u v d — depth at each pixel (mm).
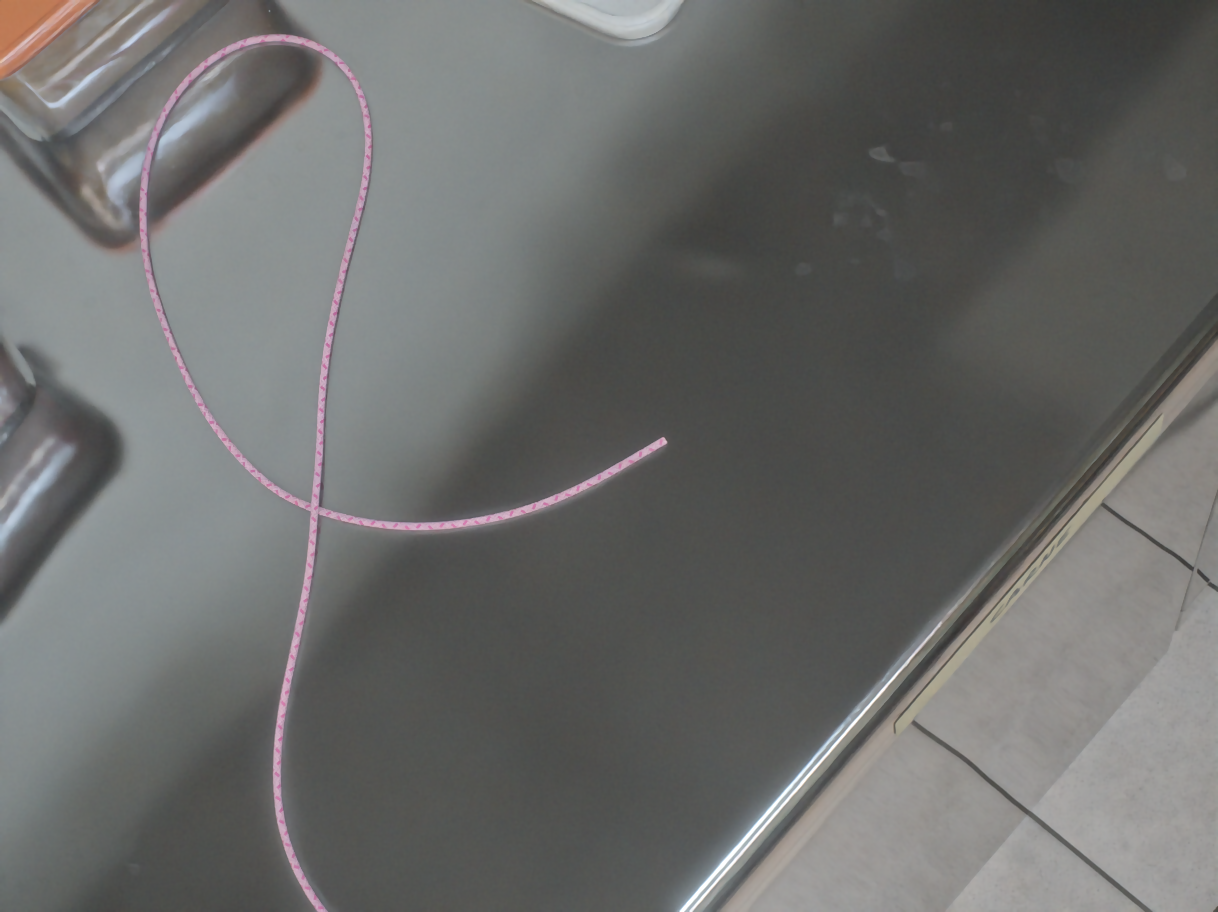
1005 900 1764
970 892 1770
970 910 1766
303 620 978
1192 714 1782
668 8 1026
